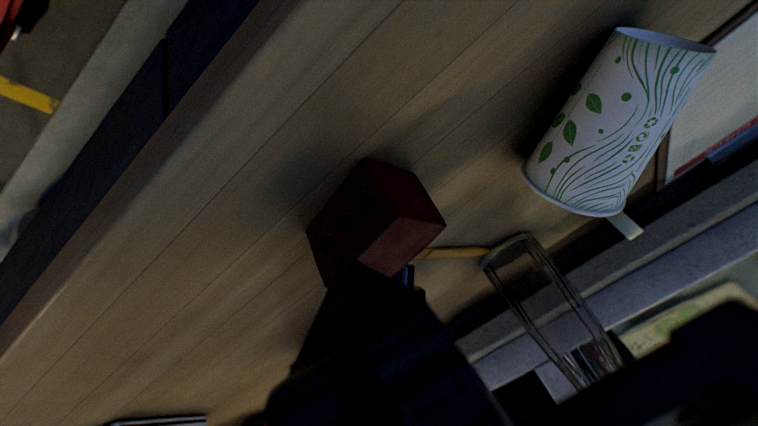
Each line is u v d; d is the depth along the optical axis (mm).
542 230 446
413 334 77
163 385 355
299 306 338
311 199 225
